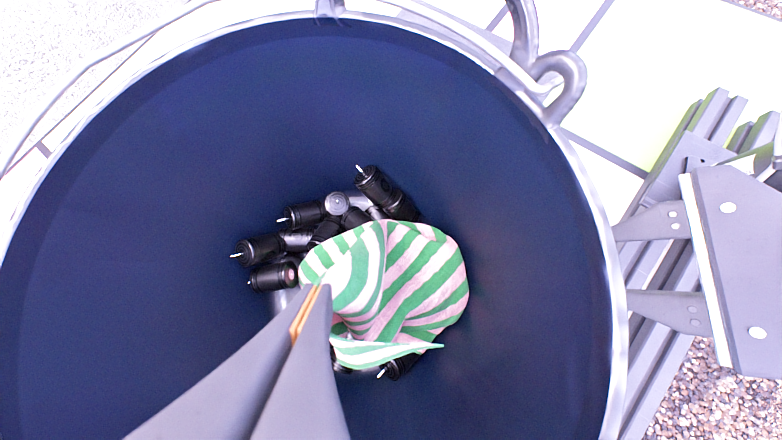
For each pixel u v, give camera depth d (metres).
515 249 0.208
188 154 0.246
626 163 0.395
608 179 0.391
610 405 0.114
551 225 0.168
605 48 0.447
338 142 0.312
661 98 0.415
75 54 0.631
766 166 0.259
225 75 0.218
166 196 0.247
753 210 0.149
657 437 1.015
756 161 0.268
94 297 0.203
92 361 0.191
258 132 0.273
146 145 0.218
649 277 0.353
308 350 0.073
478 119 0.196
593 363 0.129
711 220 0.161
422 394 0.262
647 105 0.414
